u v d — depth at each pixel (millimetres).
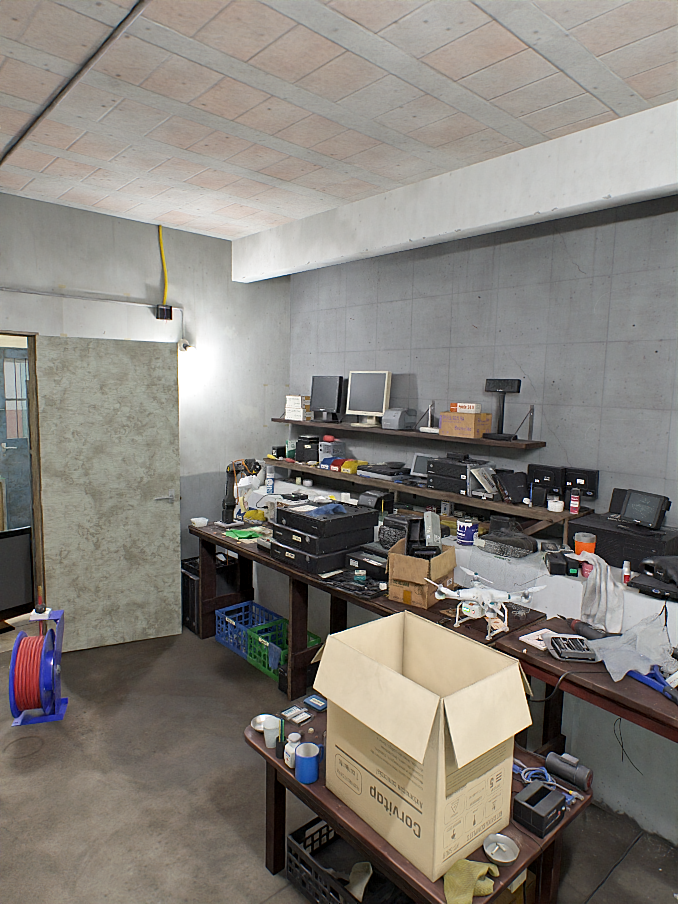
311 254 3768
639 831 2418
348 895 1893
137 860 2213
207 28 1783
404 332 3963
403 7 1662
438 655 1876
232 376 4585
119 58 1961
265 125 2447
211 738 2979
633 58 1891
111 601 3954
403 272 3936
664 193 2292
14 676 2942
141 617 4052
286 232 3948
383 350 4120
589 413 3047
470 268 3537
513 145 2590
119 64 1998
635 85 2058
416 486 3617
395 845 1599
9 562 4234
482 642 2298
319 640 3678
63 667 3674
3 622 4276
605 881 2168
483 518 3544
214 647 3998
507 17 1696
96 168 2994
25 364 6636
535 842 1639
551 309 3167
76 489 3779
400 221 3190
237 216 3804
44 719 3084
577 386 3086
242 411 4680
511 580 2741
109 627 3968
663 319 2755
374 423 4117
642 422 2854
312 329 4689
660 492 2813
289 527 3245
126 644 4012
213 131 2517
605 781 2524
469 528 2989
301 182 3132
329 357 4556
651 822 2390
